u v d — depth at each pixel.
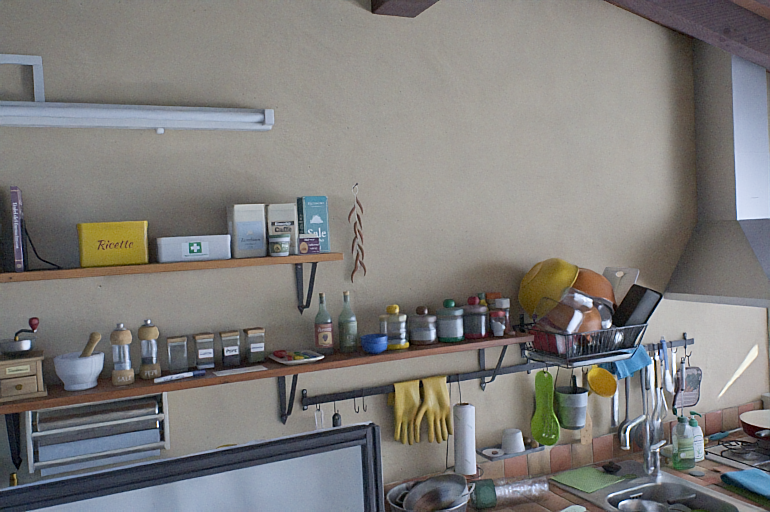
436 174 2.302
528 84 2.459
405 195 2.253
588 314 2.239
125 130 1.883
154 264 1.727
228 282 2.007
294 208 1.974
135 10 1.891
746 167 2.680
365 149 2.190
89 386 1.725
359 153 2.181
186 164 1.953
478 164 2.372
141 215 1.902
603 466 2.512
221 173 1.996
